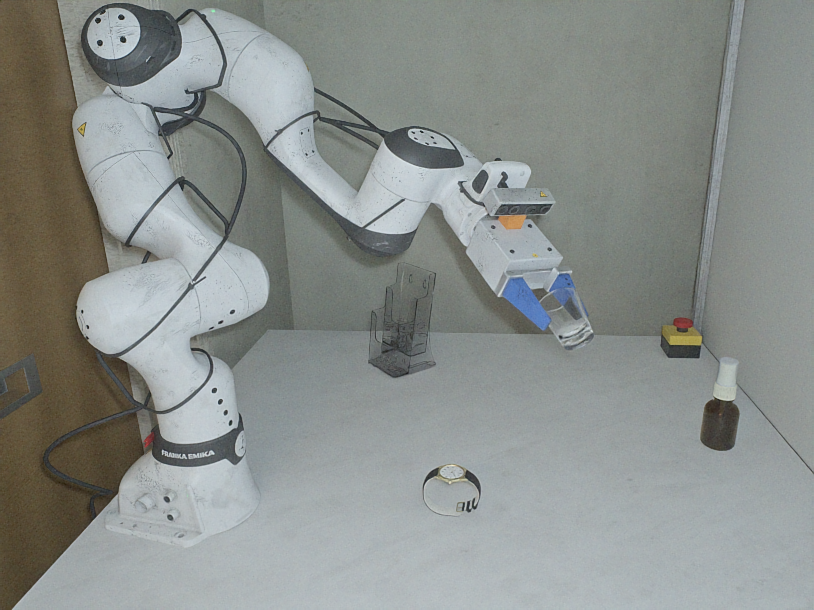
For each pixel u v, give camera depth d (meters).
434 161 0.794
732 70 1.296
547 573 0.789
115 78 0.787
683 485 0.953
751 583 0.763
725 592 0.751
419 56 1.747
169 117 0.904
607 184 1.782
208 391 0.835
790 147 1.059
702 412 1.162
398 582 0.783
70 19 1.175
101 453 1.329
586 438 1.089
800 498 0.915
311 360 1.450
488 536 0.858
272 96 0.817
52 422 1.181
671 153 1.729
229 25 0.822
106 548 0.860
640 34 1.646
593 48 1.674
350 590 0.773
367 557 0.827
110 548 0.860
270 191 1.849
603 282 1.876
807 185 1.001
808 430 0.990
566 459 1.030
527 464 1.020
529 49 1.699
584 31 1.664
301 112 0.849
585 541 0.843
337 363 1.429
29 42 1.105
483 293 1.945
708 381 1.282
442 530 0.873
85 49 0.776
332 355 1.473
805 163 1.008
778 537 0.838
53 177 1.171
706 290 1.452
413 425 1.151
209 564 0.824
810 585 0.757
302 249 1.990
